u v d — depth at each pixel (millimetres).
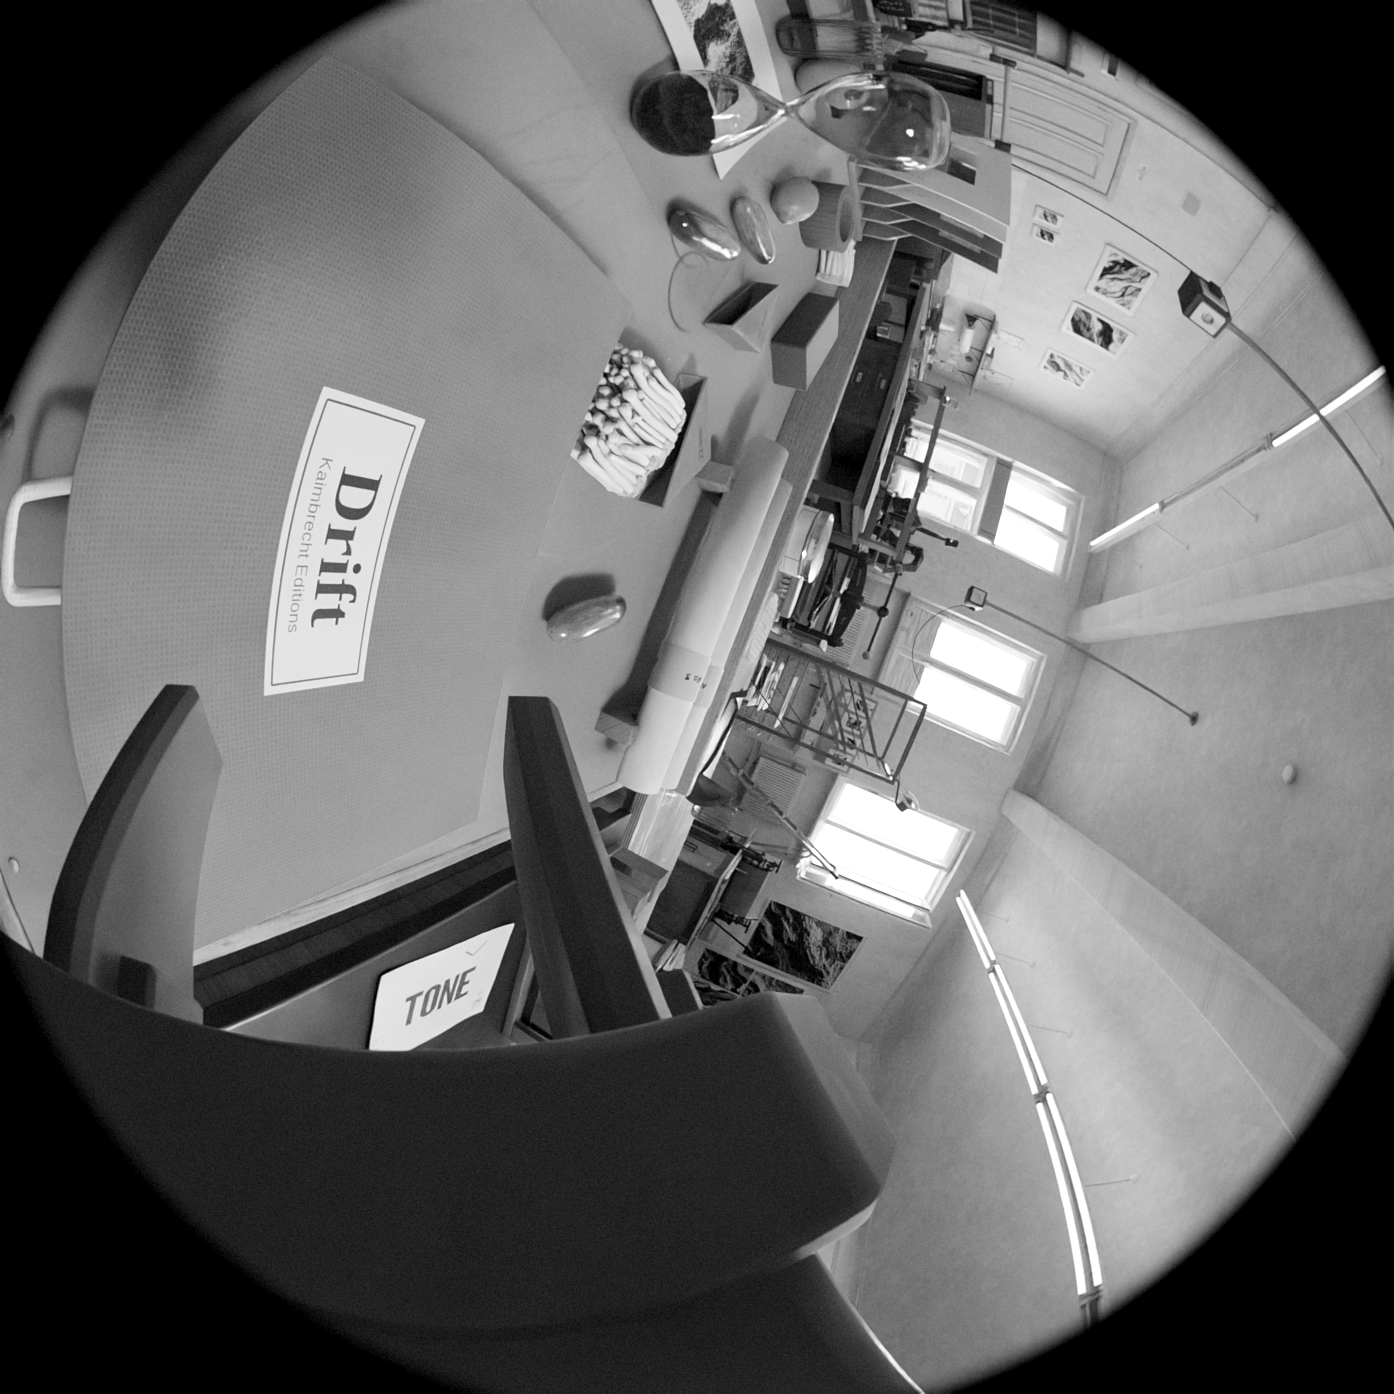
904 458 2740
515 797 73
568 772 68
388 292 102
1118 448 4126
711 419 458
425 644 203
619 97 124
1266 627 1509
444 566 196
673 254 268
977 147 375
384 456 140
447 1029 399
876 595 5509
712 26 92
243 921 124
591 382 227
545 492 238
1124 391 3188
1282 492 1242
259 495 99
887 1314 883
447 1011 389
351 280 86
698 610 494
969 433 5040
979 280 3051
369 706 181
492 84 70
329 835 174
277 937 245
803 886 5754
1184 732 2326
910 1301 908
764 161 273
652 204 216
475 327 145
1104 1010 1896
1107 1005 1898
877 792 5617
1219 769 1794
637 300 268
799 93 222
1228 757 1728
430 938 335
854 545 3044
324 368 98
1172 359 2226
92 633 51
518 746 69
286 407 93
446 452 168
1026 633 4946
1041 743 4866
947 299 3600
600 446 280
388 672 186
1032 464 4807
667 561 510
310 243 63
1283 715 1244
